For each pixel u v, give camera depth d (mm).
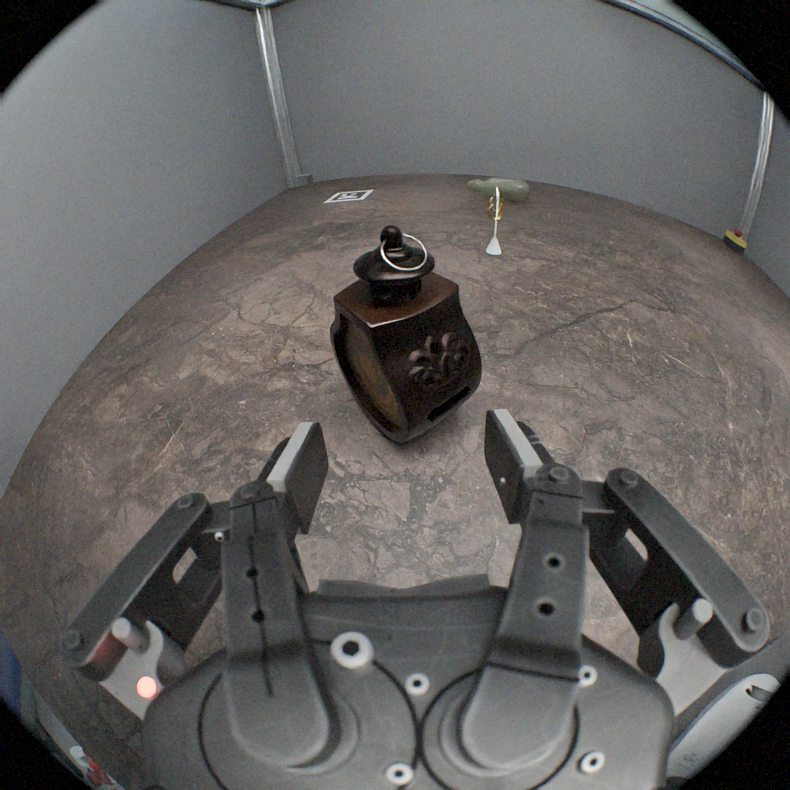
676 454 166
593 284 317
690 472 154
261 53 474
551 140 612
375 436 209
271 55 484
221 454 210
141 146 324
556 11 262
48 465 213
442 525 166
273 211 657
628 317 272
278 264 414
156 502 185
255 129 615
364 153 777
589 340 252
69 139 178
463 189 631
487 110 596
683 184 520
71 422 254
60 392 300
